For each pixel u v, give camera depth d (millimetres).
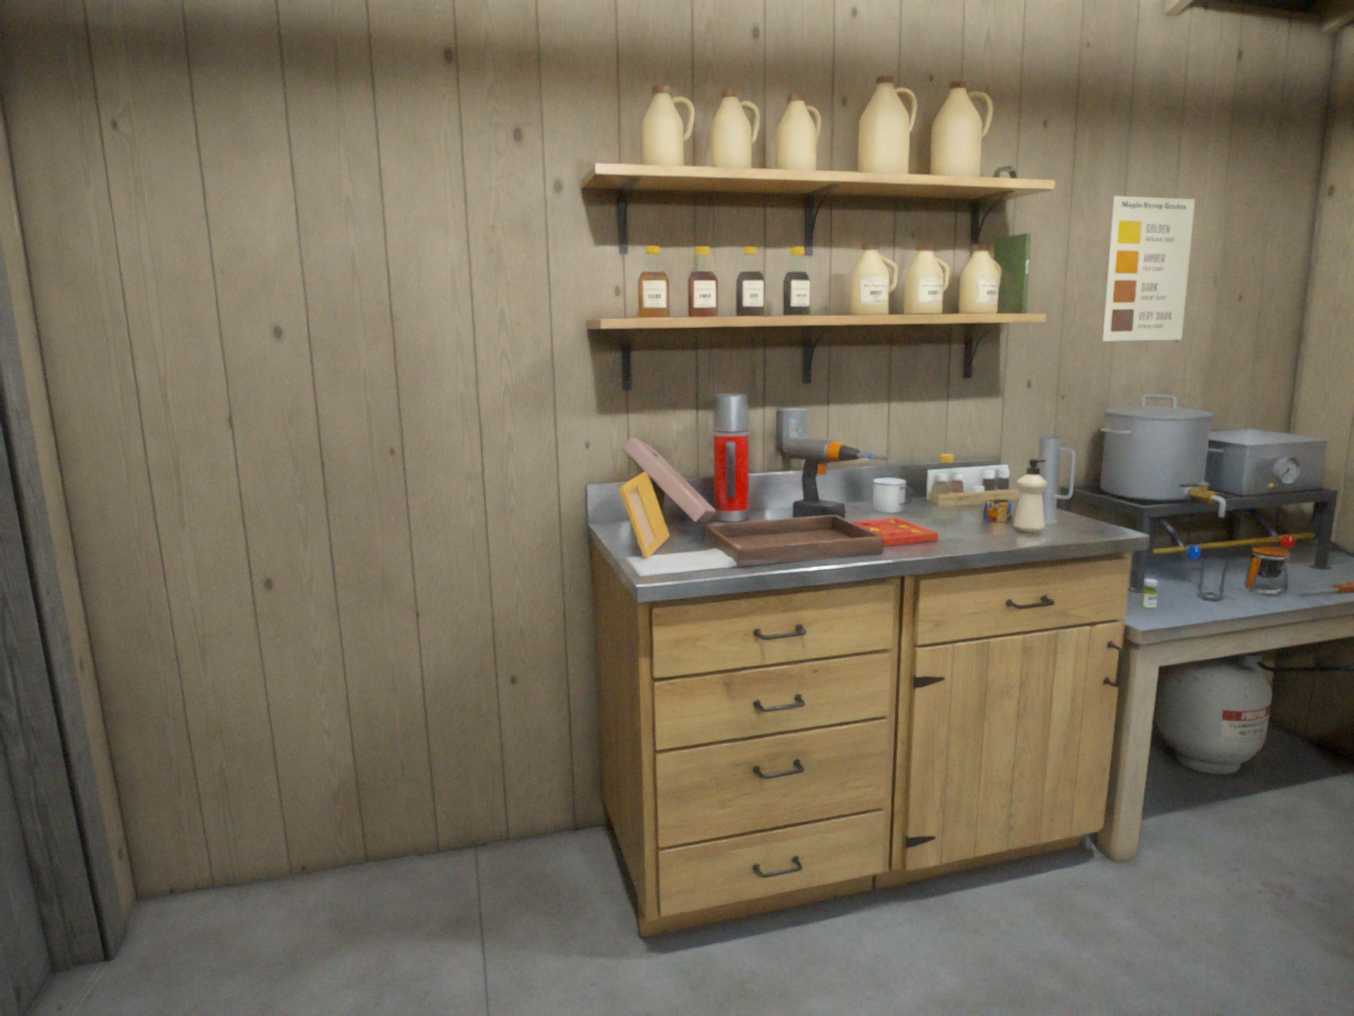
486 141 1997
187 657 2049
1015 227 2410
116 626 1992
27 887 1800
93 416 1893
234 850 2172
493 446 2144
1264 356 2743
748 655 1799
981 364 2468
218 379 1947
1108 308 2544
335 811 2223
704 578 1718
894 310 2361
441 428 2101
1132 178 2480
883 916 2036
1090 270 2503
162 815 2107
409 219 1987
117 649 2003
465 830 2330
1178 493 2358
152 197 1839
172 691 2055
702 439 2287
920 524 2145
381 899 2127
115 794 2057
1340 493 2677
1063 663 2030
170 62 1798
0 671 1725
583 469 2218
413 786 2266
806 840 1934
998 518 2148
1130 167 2471
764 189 2144
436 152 1973
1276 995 1756
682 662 1761
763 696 1828
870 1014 1742
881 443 2433
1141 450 2369
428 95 1945
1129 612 2178
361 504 2087
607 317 2156
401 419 2072
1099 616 2031
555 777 2370
